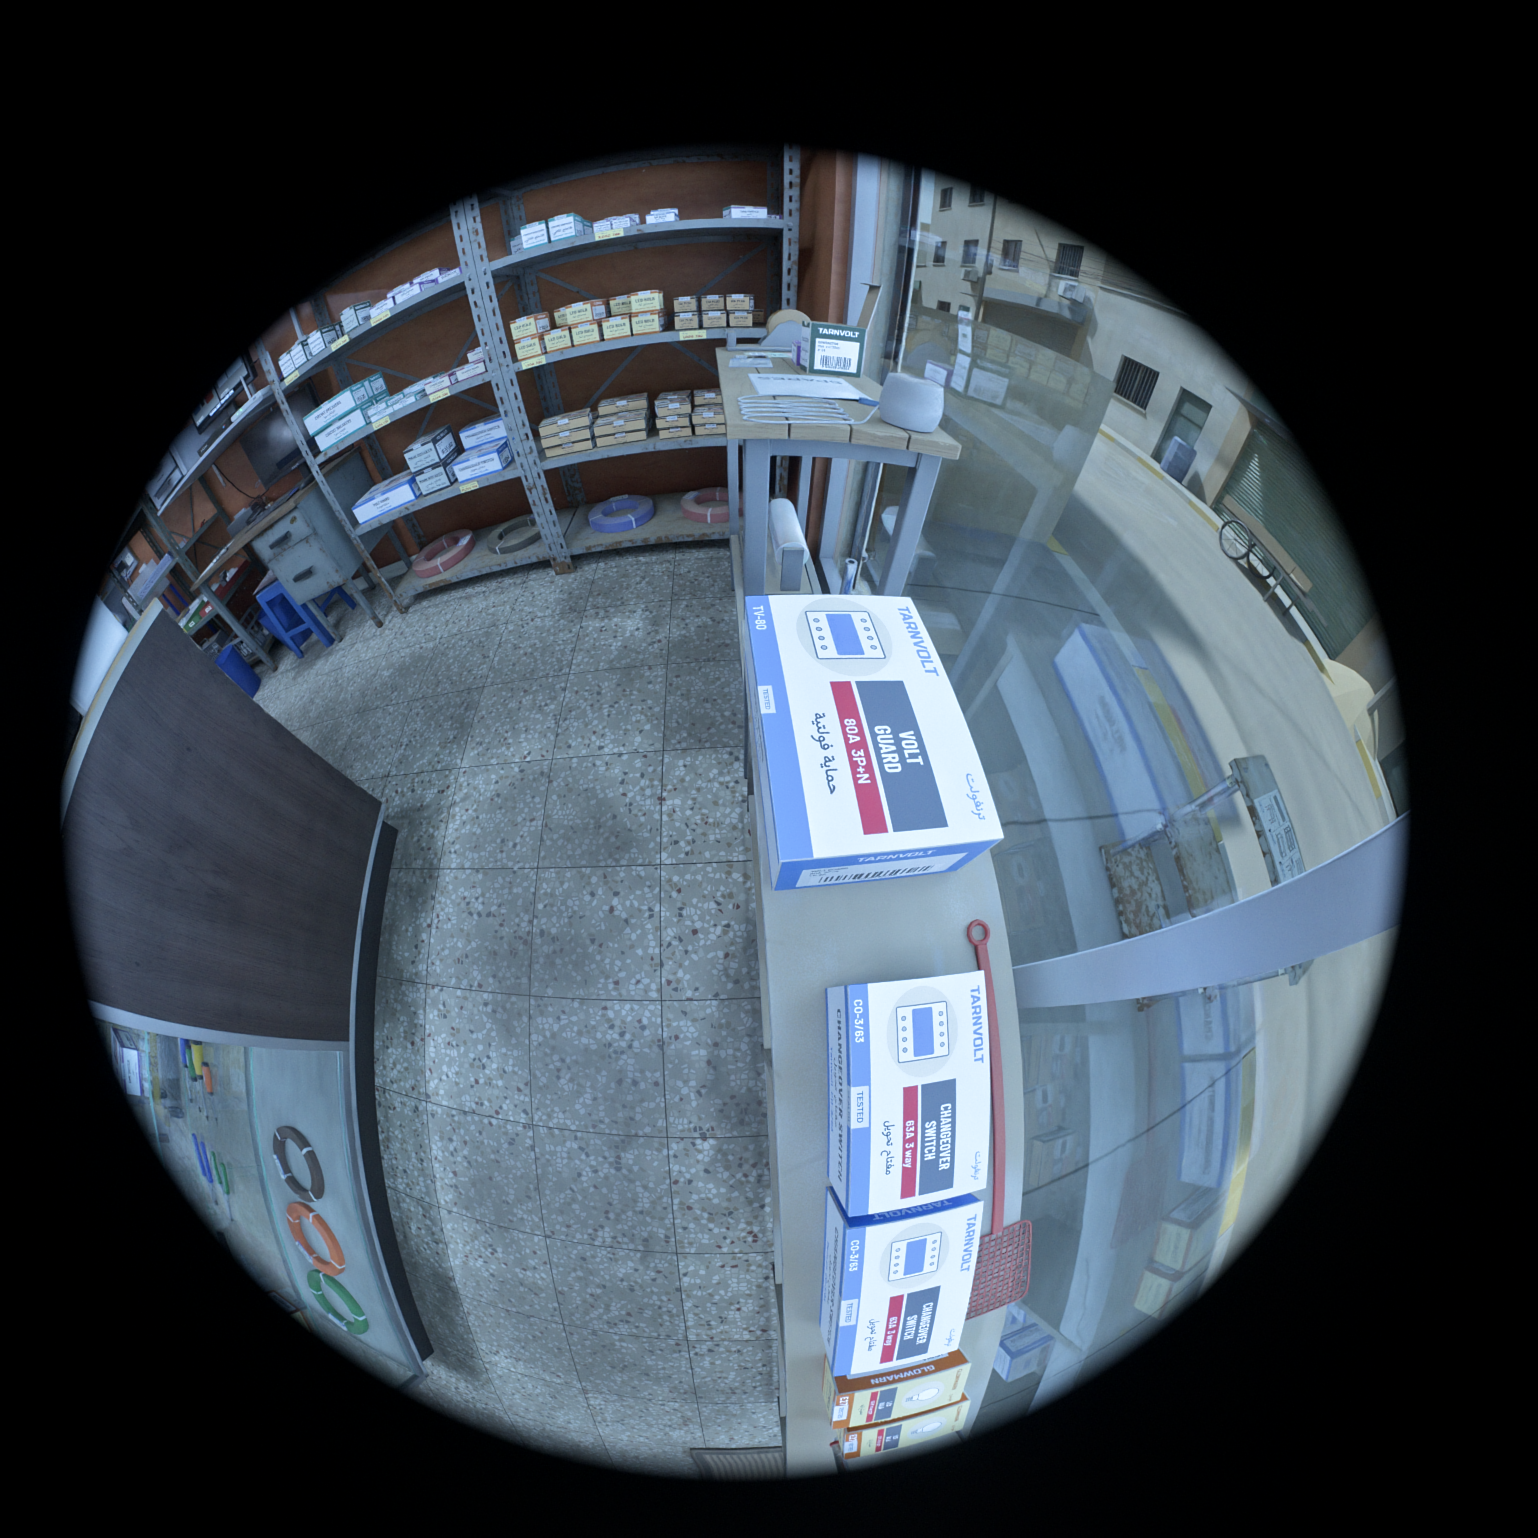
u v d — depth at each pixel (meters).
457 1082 0.754
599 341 0.683
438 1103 0.727
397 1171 0.628
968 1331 0.177
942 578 1.412
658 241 0.510
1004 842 0.978
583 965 0.881
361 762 1.119
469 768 1.092
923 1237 0.191
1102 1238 0.488
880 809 0.323
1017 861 0.957
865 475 1.001
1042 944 0.867
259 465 0.652
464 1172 0.657
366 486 1.063
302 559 0.948
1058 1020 0.787
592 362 0.934
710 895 0.944
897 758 0.341
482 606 1.396
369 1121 0.654
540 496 1.123
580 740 1.116
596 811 1.030
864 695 0.368
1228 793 0.601
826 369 0.456
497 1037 0.807
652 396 1.102
